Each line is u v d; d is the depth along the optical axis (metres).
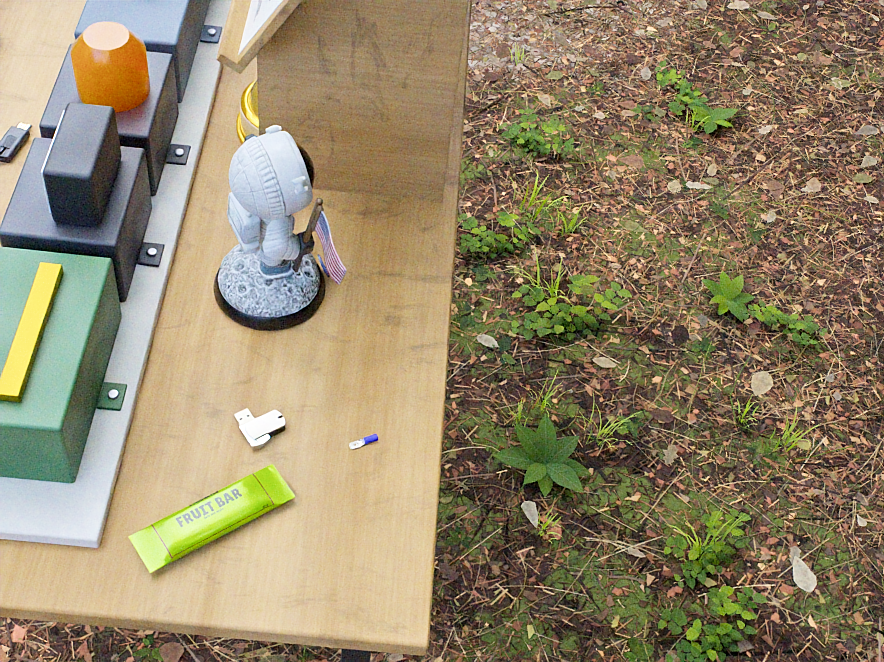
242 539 0.889
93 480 0.894
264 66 1.005
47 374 0.862
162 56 1.079
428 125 1.044
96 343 0.909
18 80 1.163
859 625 1.743
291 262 1.005
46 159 0.922
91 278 0.919
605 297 2.043
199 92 1.158
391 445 0.950
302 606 0.861
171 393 0.961
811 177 2.303
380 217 1.097
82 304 0.903
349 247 1.071
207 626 0.847
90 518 0.875
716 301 2.071
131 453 0.924
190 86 1.162
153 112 1.035
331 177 1.098
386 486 0.927
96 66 0.997
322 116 1.043
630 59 2.472
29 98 1.150
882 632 1.737
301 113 1.042
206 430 0.943
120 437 0.918
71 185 0.914
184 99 1.150
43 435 0.841
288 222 0.937
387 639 0.852
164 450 0.929
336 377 0.985
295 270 1.001
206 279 1.035
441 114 1.034
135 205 0.993
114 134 0.962
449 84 1.009
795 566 1.791
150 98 1.044
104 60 0.996
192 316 1.009
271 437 0.944
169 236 1.044
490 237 2.117
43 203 0.960
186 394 0.962
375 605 0.866
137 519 0.891
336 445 0.945
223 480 0.917
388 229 1.089
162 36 1.095
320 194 1.108
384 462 0.940
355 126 1.050
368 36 0.976
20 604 0.843
